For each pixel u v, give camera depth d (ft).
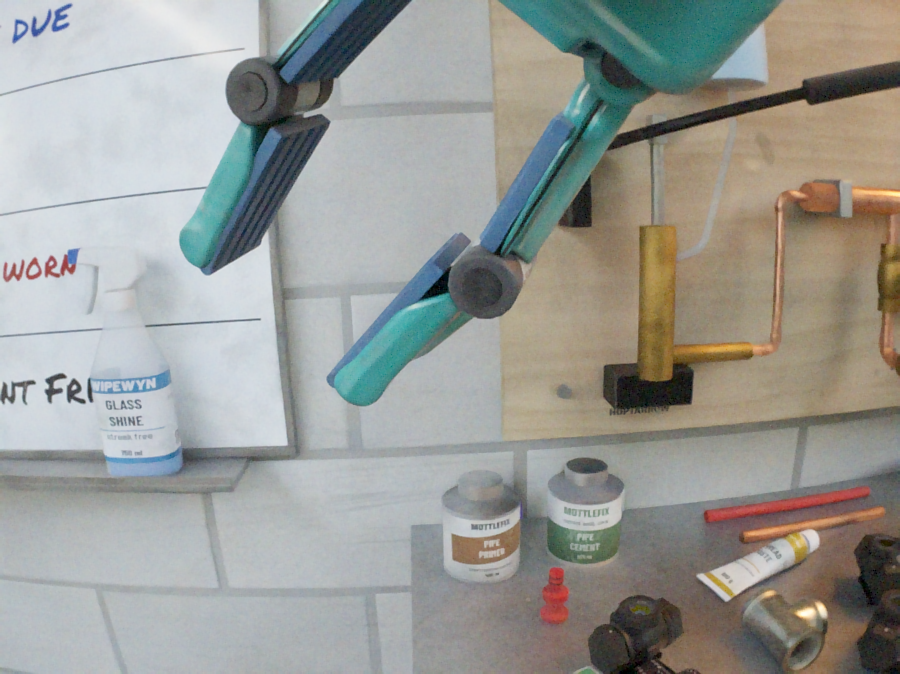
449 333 0.487
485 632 1.890
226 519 2.578
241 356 2.371
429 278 0.441
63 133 2.146
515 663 1.737
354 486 2.561
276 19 2.143
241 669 2.762
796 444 2.601
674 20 0.281
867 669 1.453
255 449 2.444
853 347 2.034
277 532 2.597
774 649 1.550
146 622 2.693
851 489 2.457
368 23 0.406
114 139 2.165
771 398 2.064
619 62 0.319
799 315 2.000
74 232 2.236
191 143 2.185
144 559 2.610
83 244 2.249
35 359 2.342
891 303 1.848
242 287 2.312
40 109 2.117
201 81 2.134
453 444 2.533
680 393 1.910
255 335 2.355
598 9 0.293
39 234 2.230
